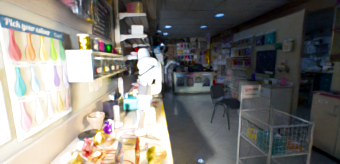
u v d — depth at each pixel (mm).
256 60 3202
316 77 5371
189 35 6222
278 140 1248
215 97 3053
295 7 2657
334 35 1900
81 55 814
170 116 3398
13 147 510
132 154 705
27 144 565
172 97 5148
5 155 483
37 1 611
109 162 652
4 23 483
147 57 862
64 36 814
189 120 3155
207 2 2691
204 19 3812
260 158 1911
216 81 6561
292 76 2386
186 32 5543
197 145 2225
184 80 5499
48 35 681
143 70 765
